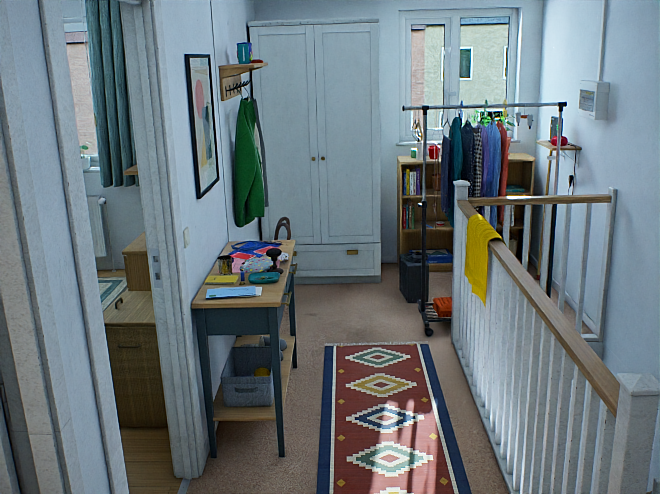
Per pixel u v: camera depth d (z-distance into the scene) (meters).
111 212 5.828
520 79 5.417
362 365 3.980
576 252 4.647
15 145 1.356
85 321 1.727
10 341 1.457
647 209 3.520
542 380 2.352
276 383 2.987
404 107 4.128
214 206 3.510
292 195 5.171
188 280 2.895
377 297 5.082
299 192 5.163
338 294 5.173
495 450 3.052
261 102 4.963
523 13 5.267
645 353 3.582
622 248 3.859
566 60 4.739
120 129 5.398
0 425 1.495
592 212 4.322
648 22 3.435
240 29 4.548
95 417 1.791
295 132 5.029
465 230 3.770
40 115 1.507
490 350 3.202
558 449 2.170
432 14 5.381
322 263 5.328
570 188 4.738
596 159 4.227
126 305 3.419
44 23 1.511
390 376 3.833
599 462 1.793
